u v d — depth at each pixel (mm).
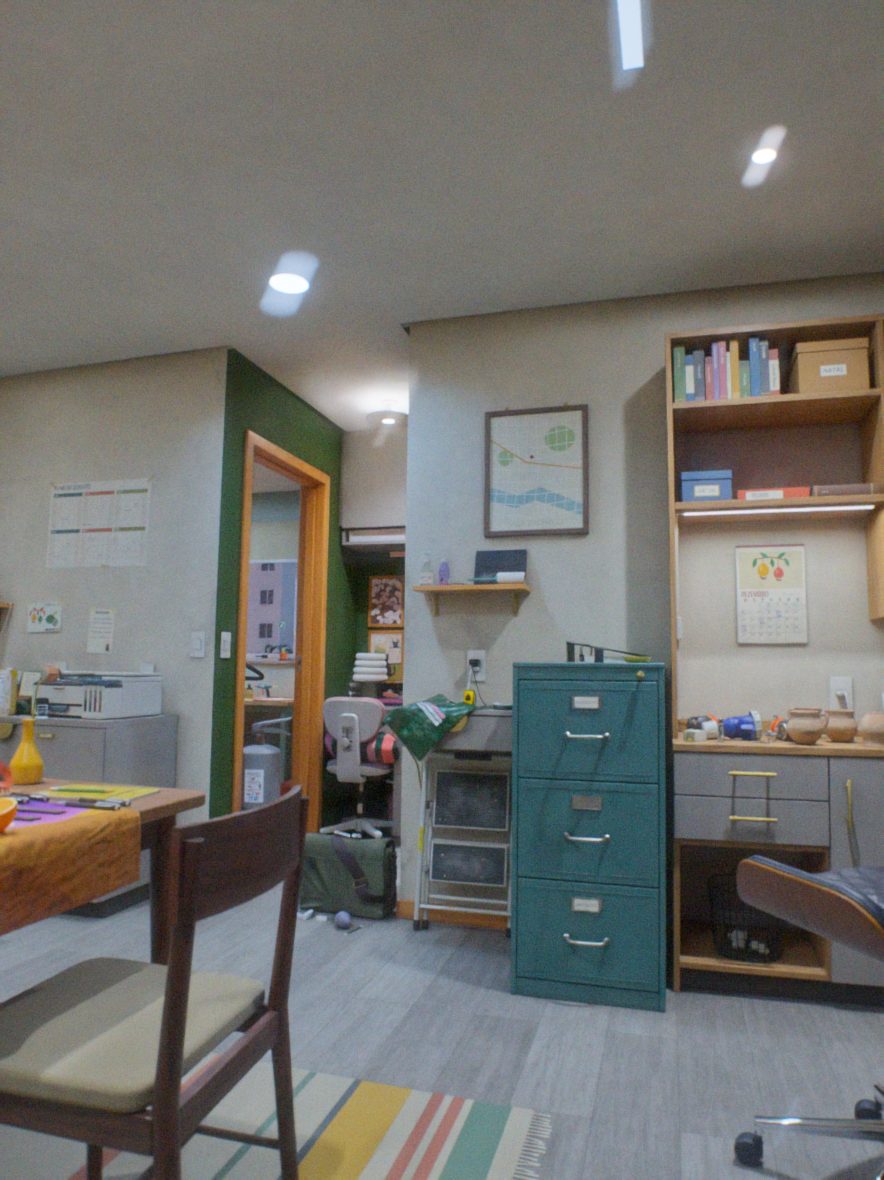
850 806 2208
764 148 2101
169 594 3512
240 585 3630
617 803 2301
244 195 2369
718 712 2803
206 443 3532
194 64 1829
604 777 2319
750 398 2589
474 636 3089
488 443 3128
